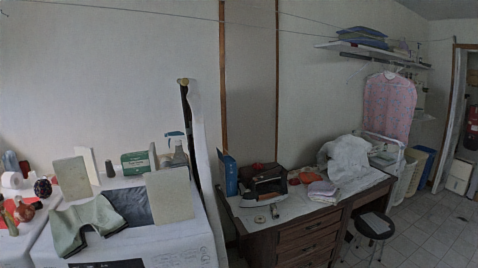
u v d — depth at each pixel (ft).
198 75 4.216
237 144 4.815
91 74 3.380
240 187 4.482
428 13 6.122
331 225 3.965
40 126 3.136
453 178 7.103
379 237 3.908
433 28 6.850
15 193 2.300
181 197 2.259
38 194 2.208
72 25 2.960
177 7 3.679
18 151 2.984
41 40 2.750
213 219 3.170
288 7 4.533
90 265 1.591
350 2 5.151
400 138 5.264
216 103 4.513
